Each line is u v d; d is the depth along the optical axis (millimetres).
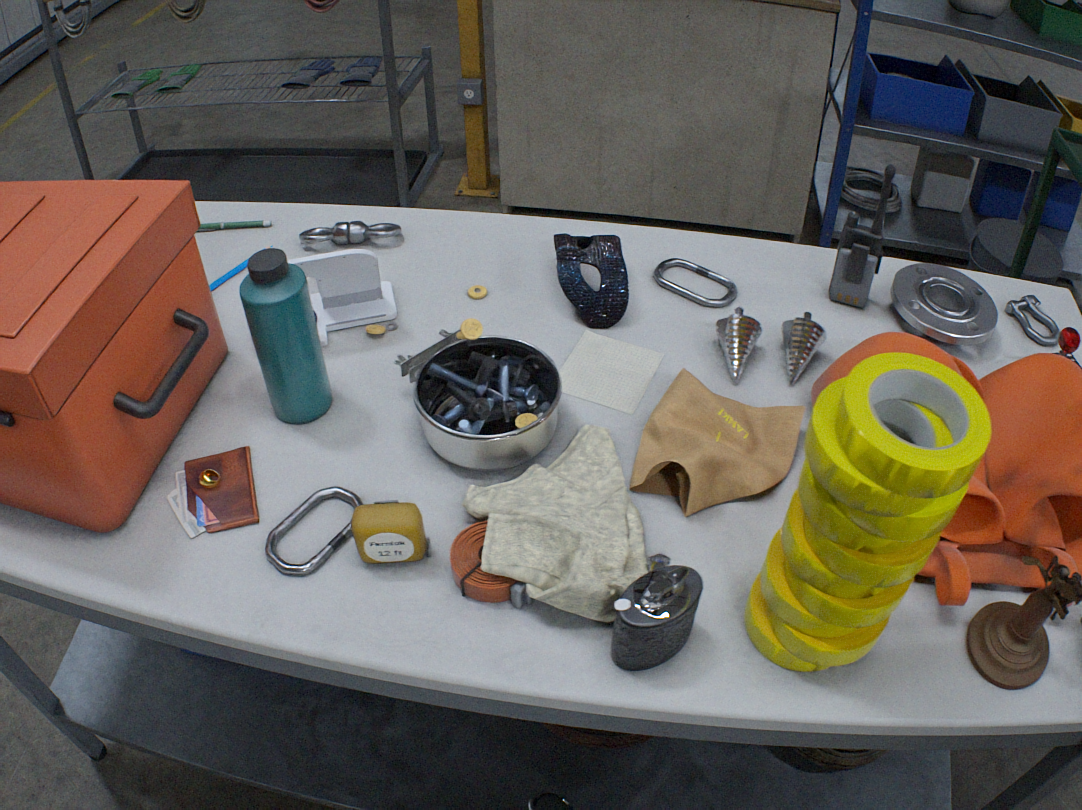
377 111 3640
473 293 1138
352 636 781
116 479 849
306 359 925
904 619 760
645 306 1116
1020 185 2609
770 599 712
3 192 945
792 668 730
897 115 2381
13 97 4376
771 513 867
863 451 543
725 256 1195
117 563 841
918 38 4482
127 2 5602
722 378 1015
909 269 1100
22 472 817
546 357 952
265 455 950
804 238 2834
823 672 728
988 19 2164
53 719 1410
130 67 4428
